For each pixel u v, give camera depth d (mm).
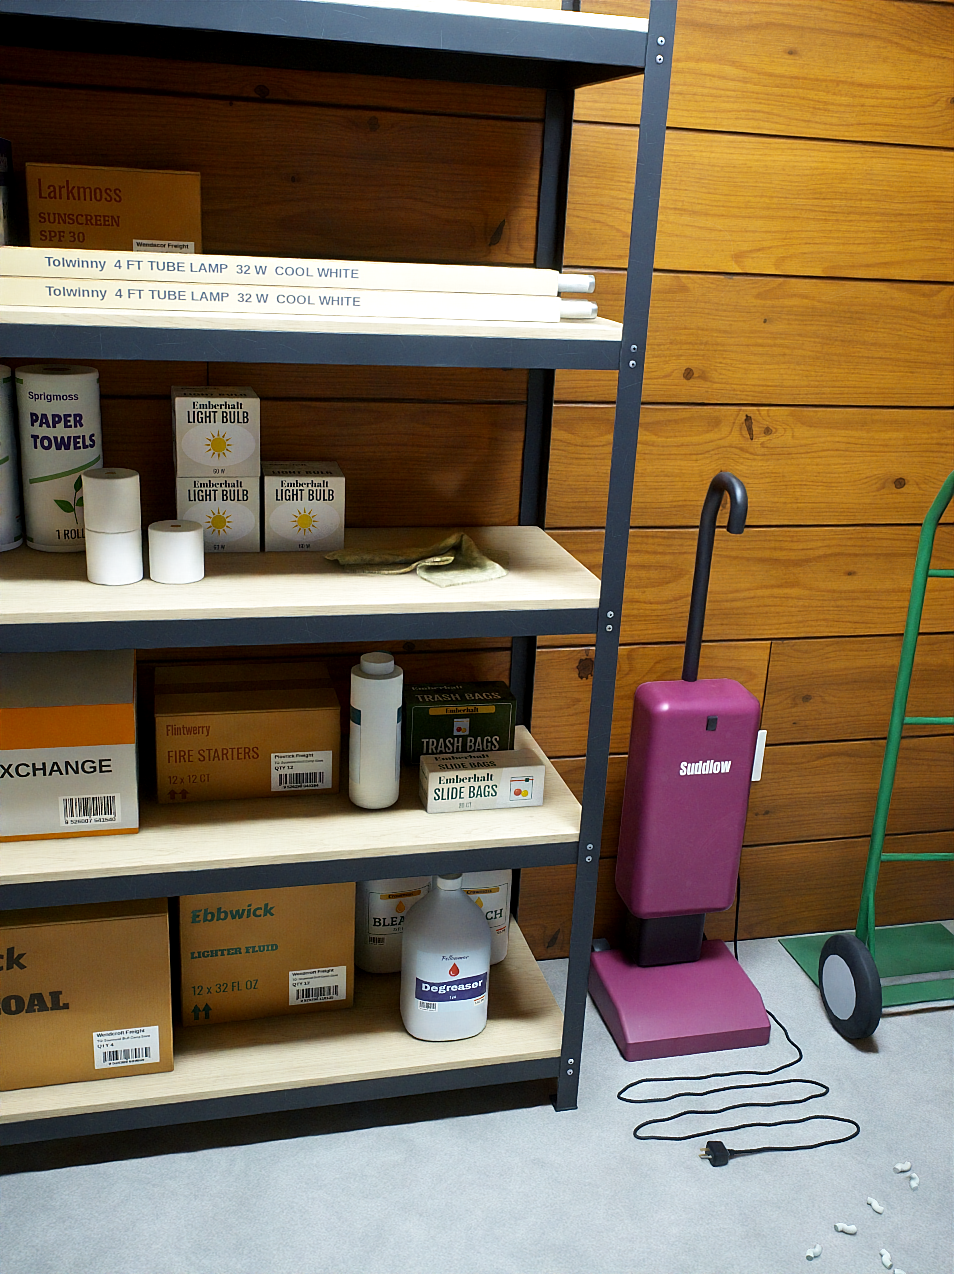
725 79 2180
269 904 2172
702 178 2226
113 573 1860
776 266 2313
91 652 2111
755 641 2564
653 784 2340
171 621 1786
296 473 2080
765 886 2775
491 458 2300
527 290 1845
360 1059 2151
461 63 2044
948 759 2785
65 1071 2045
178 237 1853
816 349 2387
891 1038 2500
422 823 2071
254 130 2023
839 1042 2479
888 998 2614
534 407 2279
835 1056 2437
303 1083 2098
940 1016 2579
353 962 2256
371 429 2228
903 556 2584
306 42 1978
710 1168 2133
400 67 2023
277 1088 2089
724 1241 1983
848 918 2864
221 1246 1921
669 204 2227
